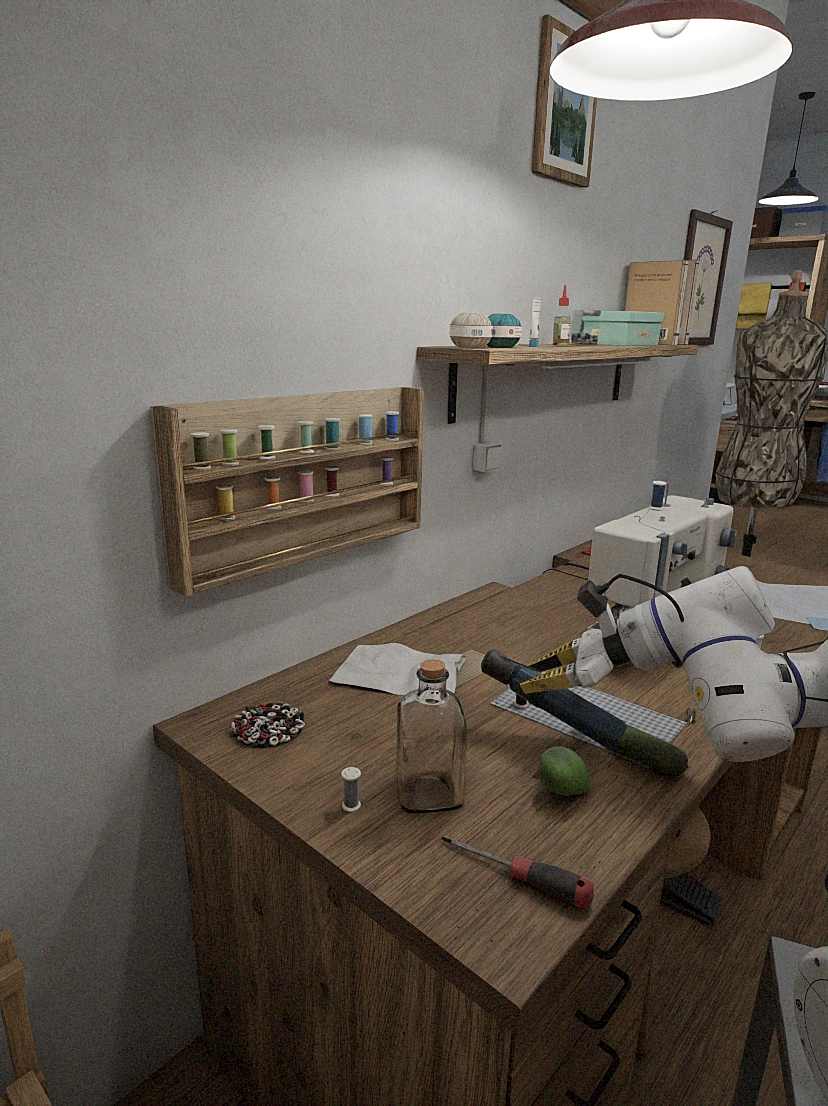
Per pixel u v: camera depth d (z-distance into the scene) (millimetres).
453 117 1381
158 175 985
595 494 2207
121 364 1006
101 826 1154
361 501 1419
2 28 817
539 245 1688
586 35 997
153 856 1246
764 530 5102
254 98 1065
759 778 1810
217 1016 1326
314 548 1306
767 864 1928
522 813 986
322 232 1212
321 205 1198
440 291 1466
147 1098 1321
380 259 1324
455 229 1457
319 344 1262
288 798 1006
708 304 2508
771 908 1783
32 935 1107
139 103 945
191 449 1108
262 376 1187
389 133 1272
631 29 1138
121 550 1070
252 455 1140
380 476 1444
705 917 1731
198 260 1056
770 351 2107
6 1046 1118
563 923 808
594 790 1038
